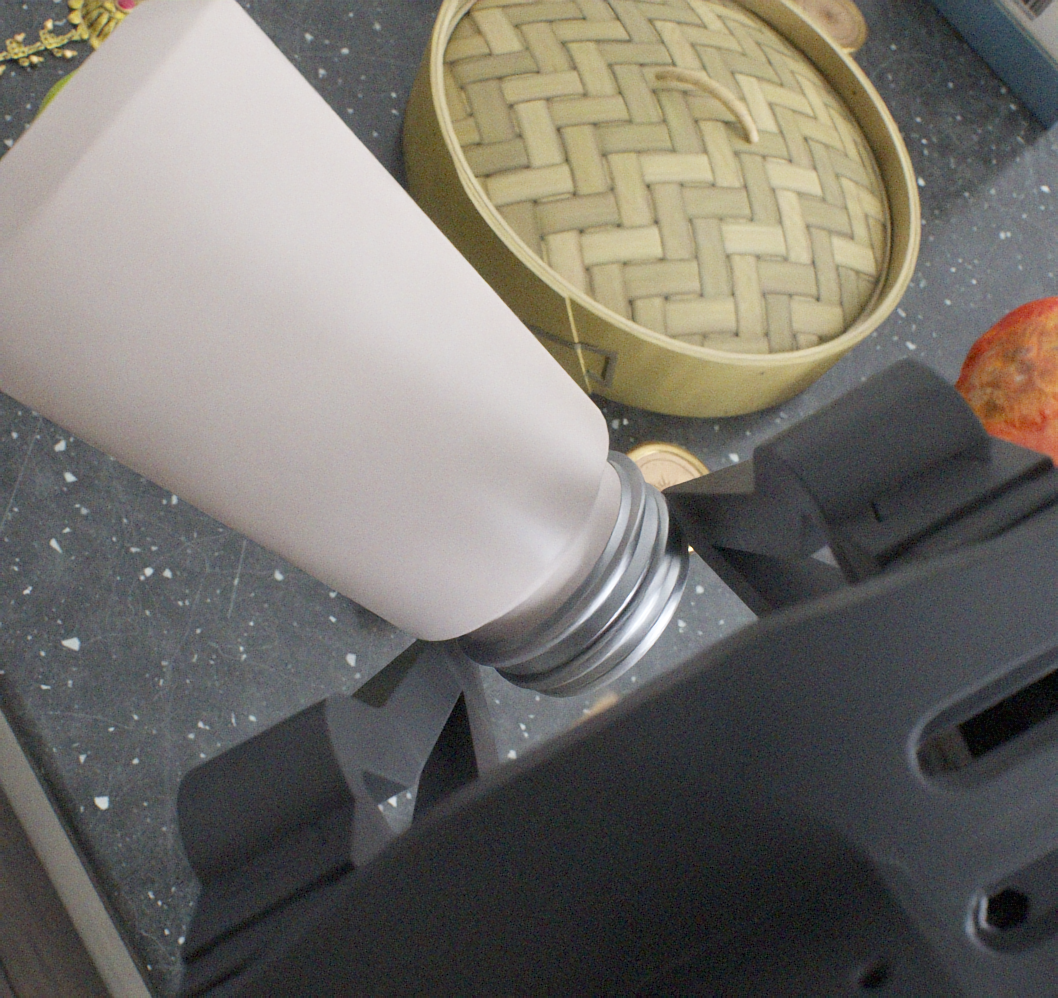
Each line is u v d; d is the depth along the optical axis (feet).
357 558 0.499
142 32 0.412
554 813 0.267
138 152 0.394
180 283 0.413
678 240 1.618
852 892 0.269
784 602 0.539
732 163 1.679
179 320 0.418
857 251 1.790
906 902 0.259
